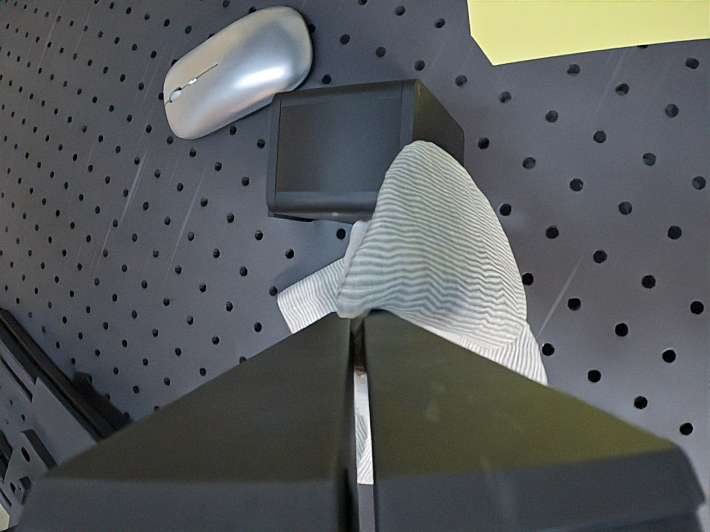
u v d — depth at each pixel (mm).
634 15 205
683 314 200
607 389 215
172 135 330
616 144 212
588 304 219
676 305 202
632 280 210
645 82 205
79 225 376
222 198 310
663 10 199
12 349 383
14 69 428
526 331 229
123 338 354
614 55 211
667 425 203
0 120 437
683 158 199
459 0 243
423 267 130
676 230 209
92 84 370
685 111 198
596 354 217
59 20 399
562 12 220
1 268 434
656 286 206
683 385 200
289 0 288
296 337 92
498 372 60
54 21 399
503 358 233
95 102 373
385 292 118
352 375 101
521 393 52
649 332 207
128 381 352
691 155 198
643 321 208
